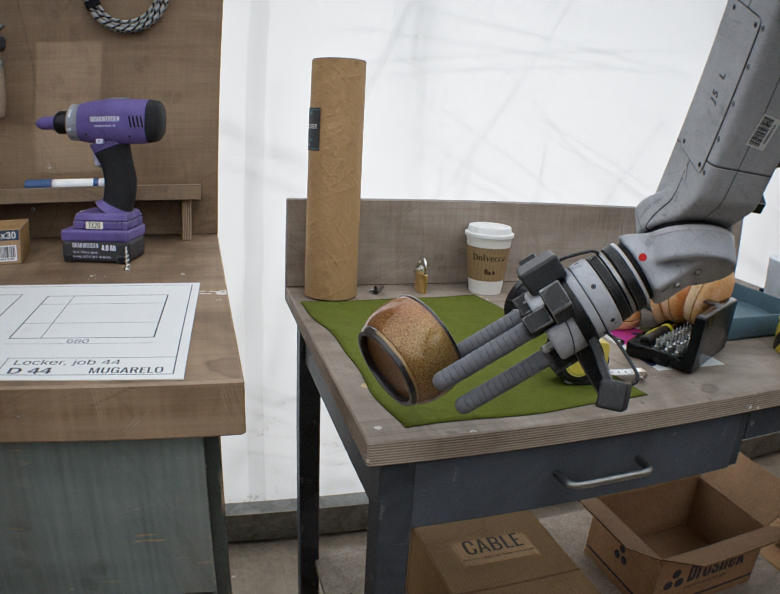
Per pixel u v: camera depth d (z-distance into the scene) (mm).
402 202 1168
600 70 1612
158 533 543
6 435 457
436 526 1155
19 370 478
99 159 829
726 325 887
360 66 995
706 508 1335
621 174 1713
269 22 1368
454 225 1207
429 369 559
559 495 731
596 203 1716
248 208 1471
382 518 667
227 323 630
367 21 1423
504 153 1604
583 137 1651
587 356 547
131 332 584
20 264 824
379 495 660
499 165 1609
